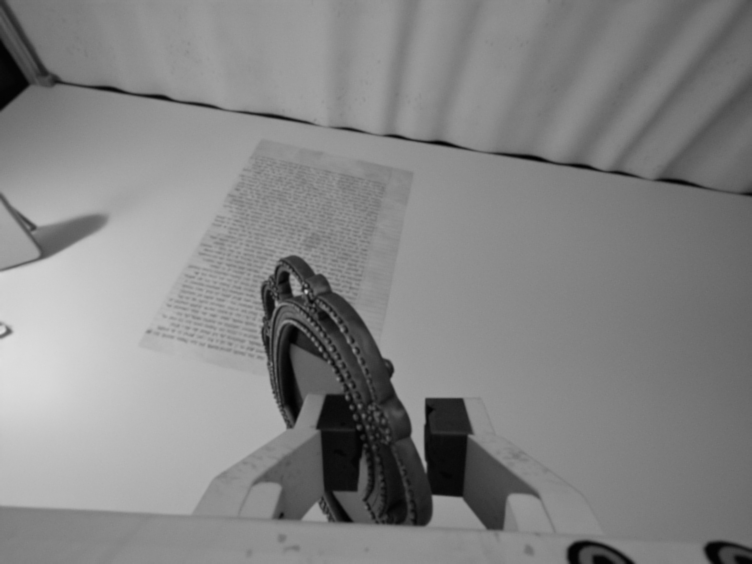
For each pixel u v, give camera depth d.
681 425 0.496
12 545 0.050
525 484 0.070
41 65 0.721
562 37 0.598
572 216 0.696
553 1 0.556
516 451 0.079
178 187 0.625
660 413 0.502
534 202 0.706
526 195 0.714
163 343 0.478
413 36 0.620
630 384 0.521
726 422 0.506
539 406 0.489
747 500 0.454
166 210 0.596
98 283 0.513
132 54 0.690
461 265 0.603
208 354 0.476
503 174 0.741
